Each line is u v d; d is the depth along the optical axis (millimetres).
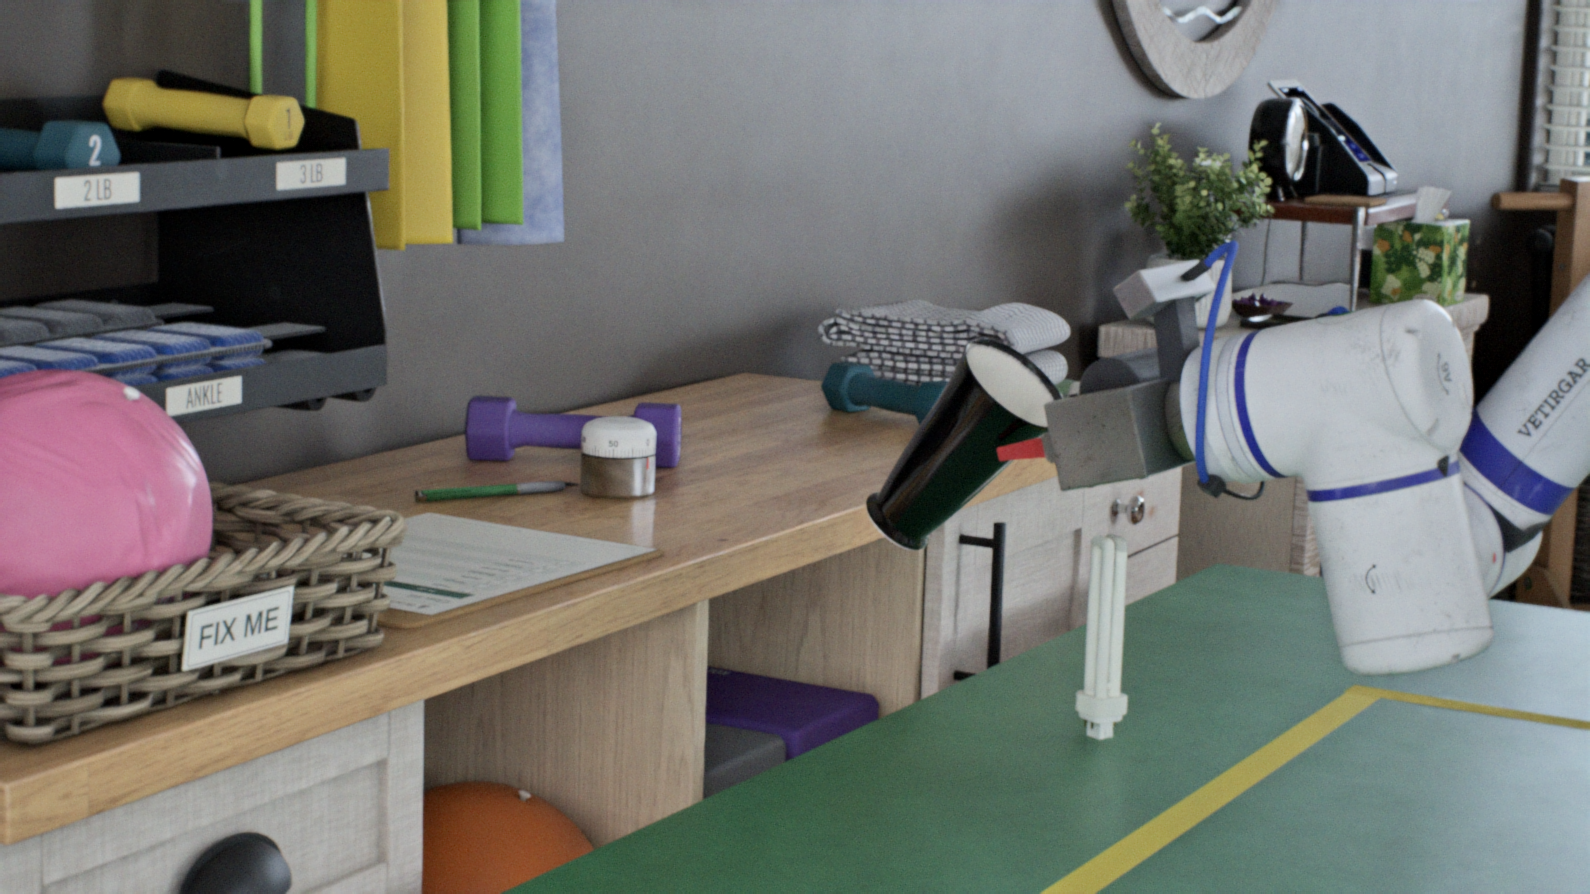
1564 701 2441
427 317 2636
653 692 2278
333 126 2199
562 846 2200
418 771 1898
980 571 2696
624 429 2375
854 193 3369
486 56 2459
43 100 2161
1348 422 1835
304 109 2210
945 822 2036
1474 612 1847
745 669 2704
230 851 1719
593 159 2858
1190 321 1946
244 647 1705
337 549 1770
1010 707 2360
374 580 1819
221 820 1733
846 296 3379
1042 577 2831
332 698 1768
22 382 1664
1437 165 5529
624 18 2880
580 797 2325
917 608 2609
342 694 1777
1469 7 5608
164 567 1661
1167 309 1936
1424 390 1813
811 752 2205
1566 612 2791
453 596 1983
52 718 1606
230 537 1906
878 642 2632
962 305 3670
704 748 2403
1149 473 1904
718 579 2186
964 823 2035
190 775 1655
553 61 2520
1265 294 4480
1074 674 2479
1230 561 3973
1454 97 5583
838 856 1950
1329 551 1864
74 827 1605
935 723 2302
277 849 1768
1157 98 4192
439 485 2418
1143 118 4152
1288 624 2699
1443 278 4356
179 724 1650
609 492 2380
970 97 3623
